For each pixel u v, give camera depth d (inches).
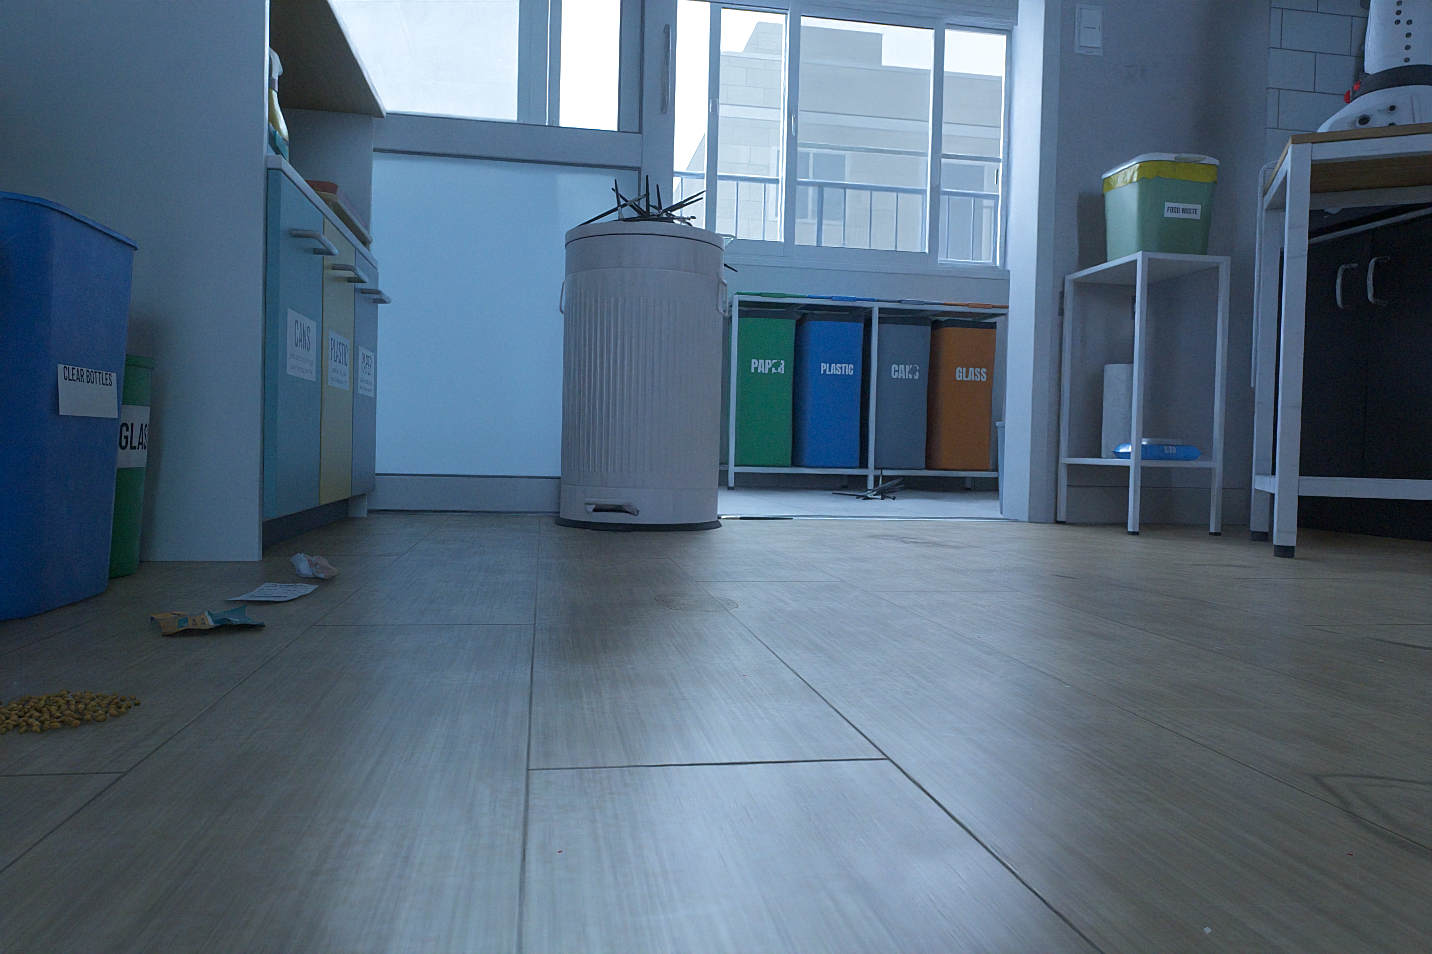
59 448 34.56
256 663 27.68
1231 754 21.36
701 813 17.16
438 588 42.57
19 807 16.68
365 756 19.80
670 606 39.29
